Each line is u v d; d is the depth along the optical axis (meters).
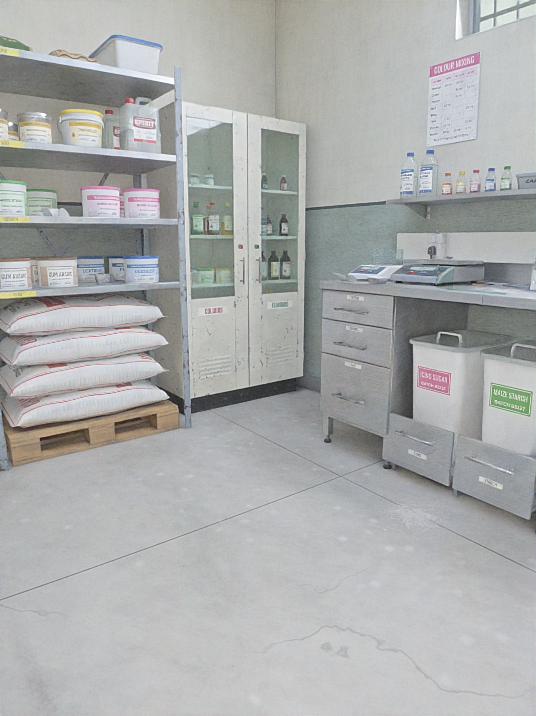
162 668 1.241
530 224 2.290
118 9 2.864
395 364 2.280
